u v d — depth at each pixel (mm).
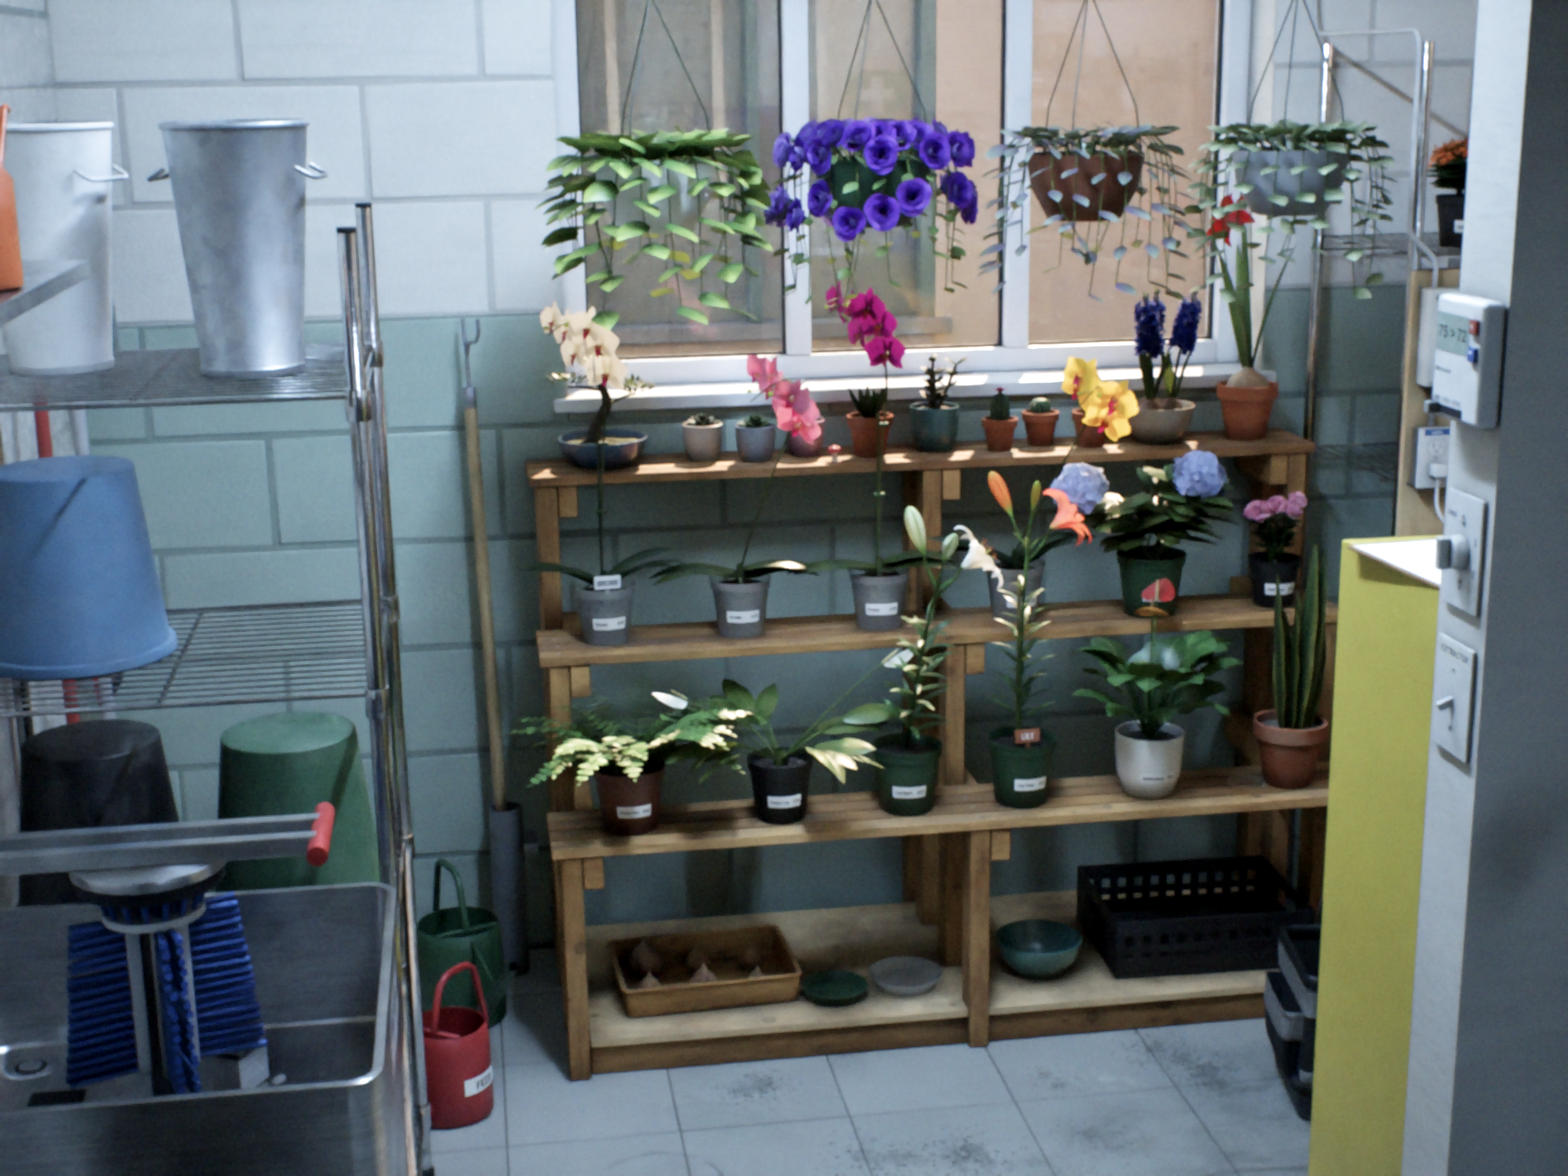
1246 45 4278
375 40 3903
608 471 3987
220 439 4041
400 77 3928
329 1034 2761
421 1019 3406
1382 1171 2467
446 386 4079
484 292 4047
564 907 3724
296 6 3867
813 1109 3695
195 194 2687
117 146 3881
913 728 3787
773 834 3748
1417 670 2305
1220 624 3998
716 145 3430
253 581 4116
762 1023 3864
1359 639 2454
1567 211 1907
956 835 4027
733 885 4428
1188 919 4010
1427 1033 2170
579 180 3395
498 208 4012
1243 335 4172
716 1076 3823
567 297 4196
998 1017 3930
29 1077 2653
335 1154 2232
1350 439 4392
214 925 2464
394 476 4107
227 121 2826
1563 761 2044
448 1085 3624
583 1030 3787
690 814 3856
